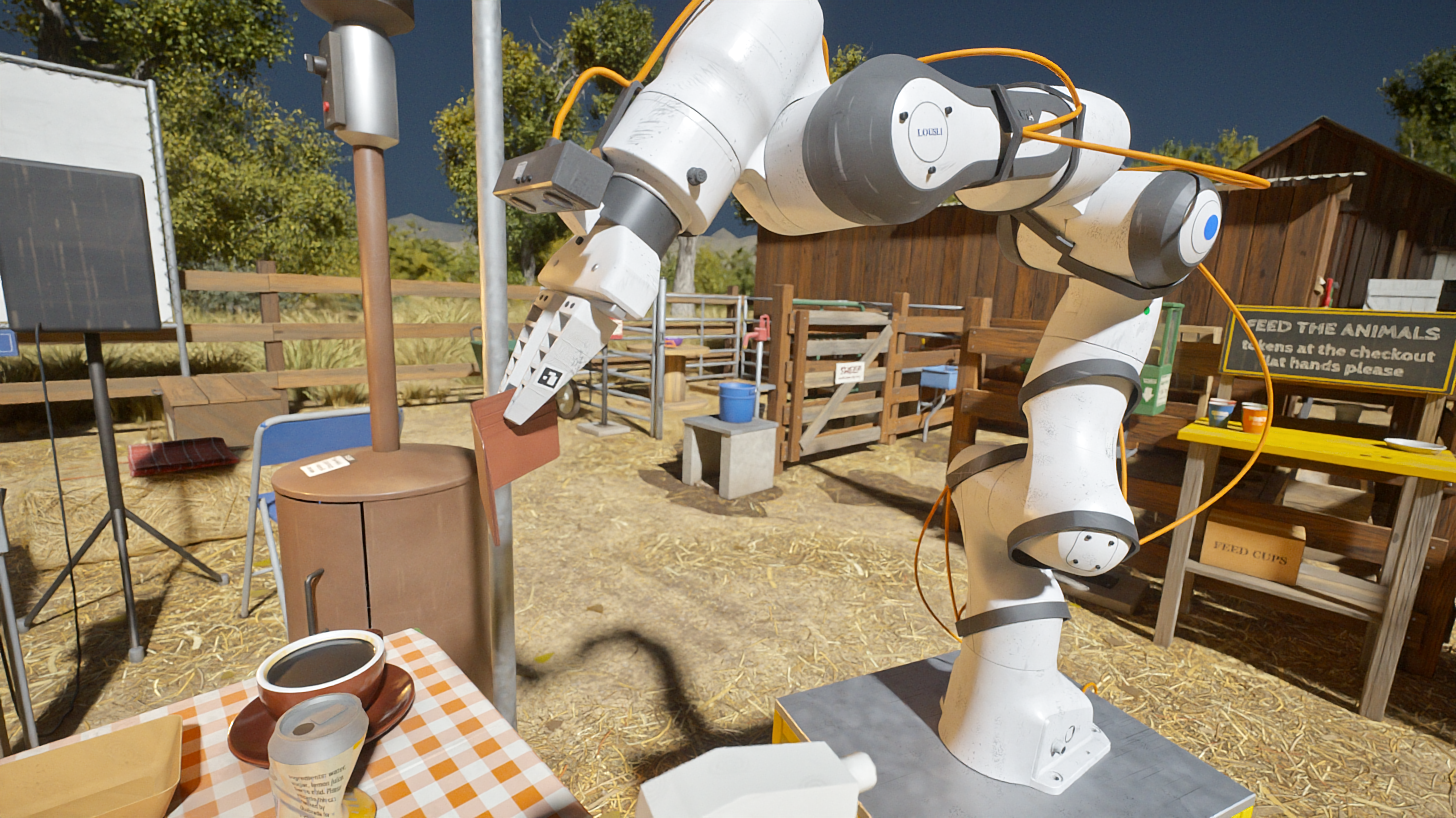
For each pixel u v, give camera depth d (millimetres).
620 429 5226
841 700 887
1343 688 2047
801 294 7745
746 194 481
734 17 399
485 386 1046
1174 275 608
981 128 411
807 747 252
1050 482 670
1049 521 649
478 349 5503
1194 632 2367
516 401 388
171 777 507
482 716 626
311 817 447
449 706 639
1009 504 707
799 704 874
